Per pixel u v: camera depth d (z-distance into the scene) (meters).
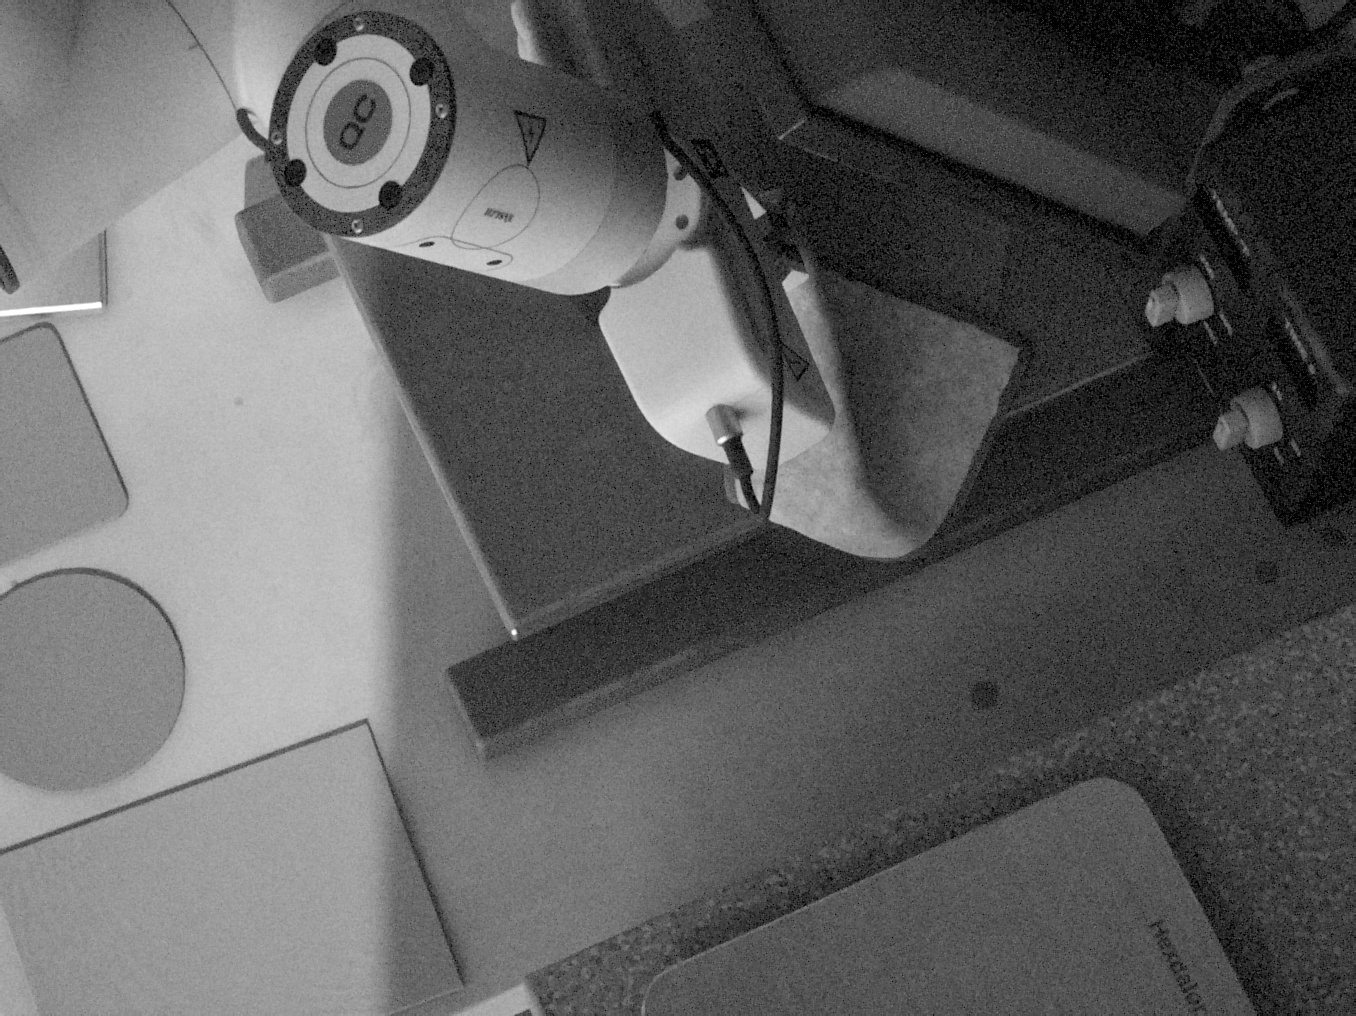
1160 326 1.688
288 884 1.591
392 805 1.603
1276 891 1.460
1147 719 1.486
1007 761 1.480
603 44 1.412
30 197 1.283
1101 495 1.659
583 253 1.329
